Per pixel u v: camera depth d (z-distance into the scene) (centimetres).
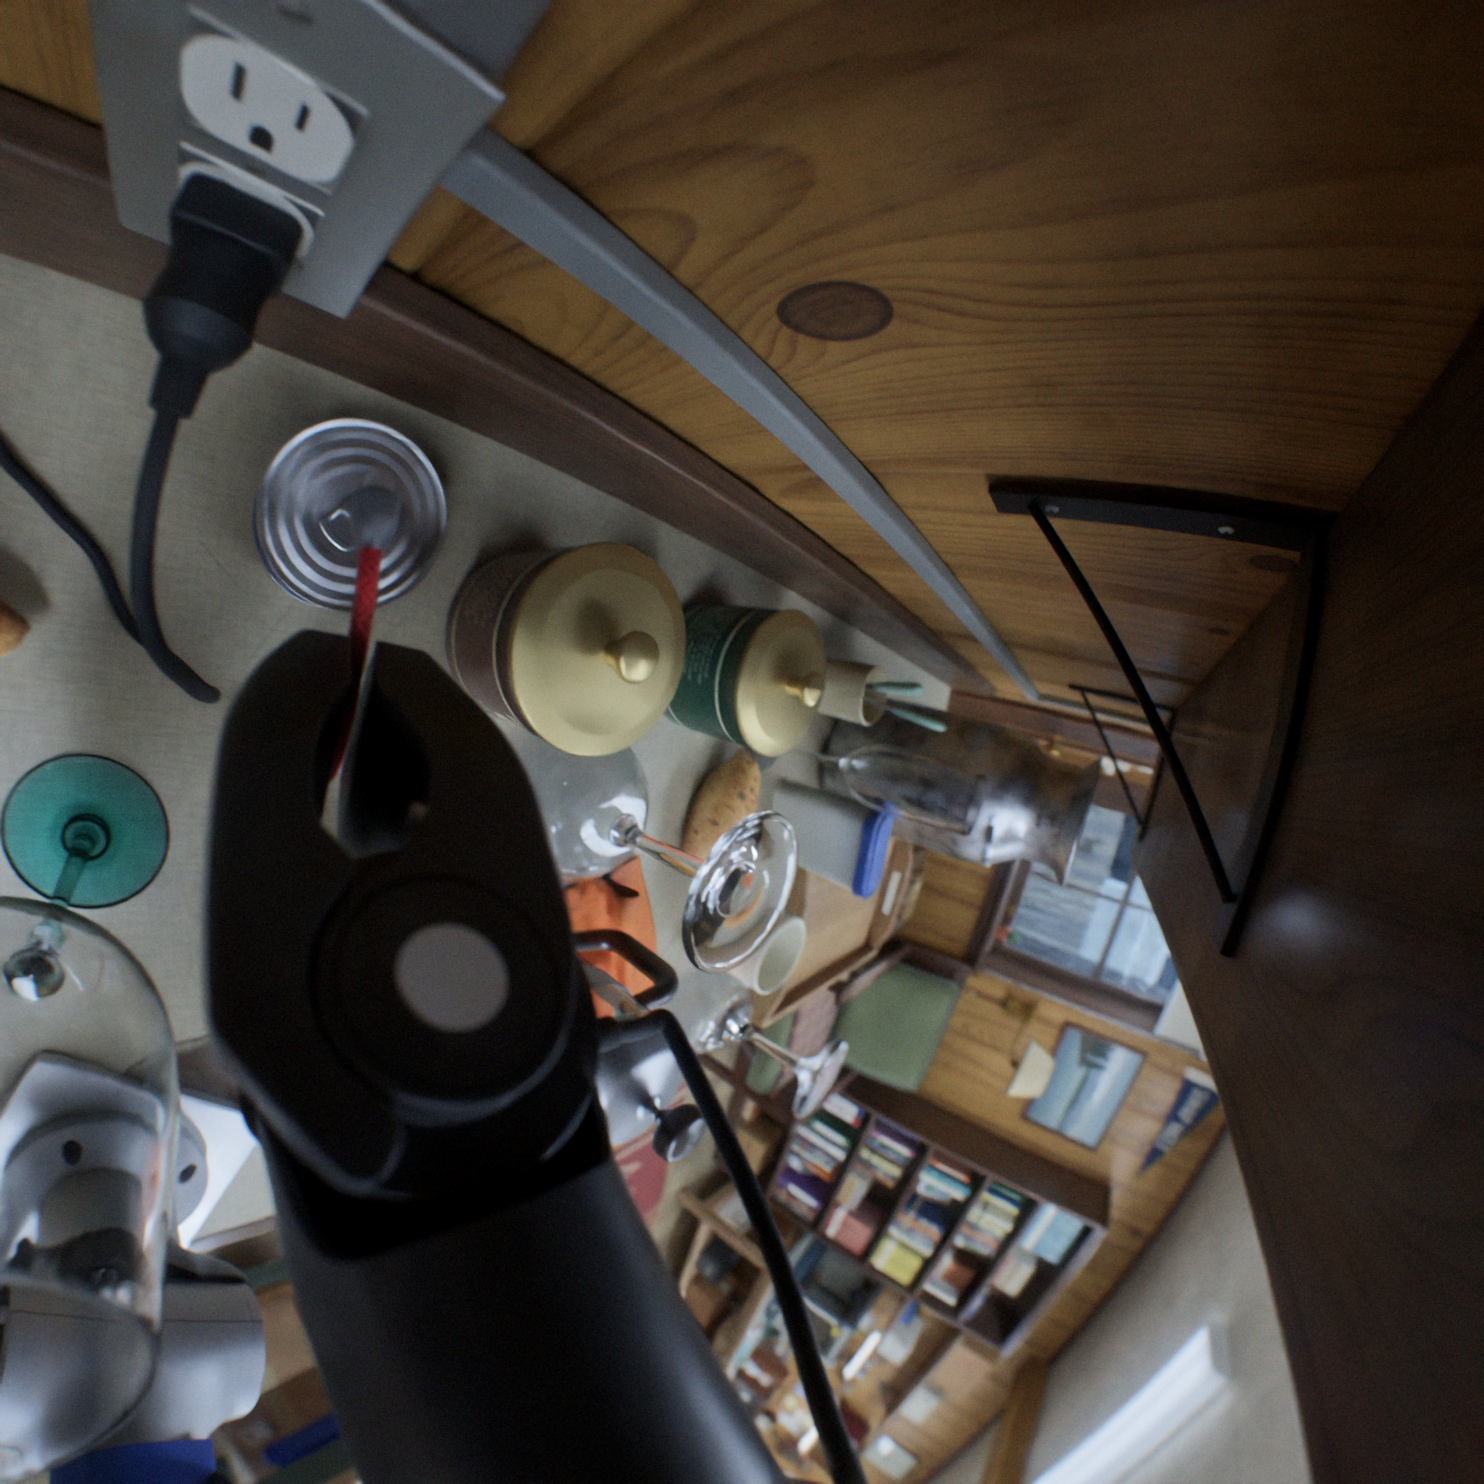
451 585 26.9
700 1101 13.9
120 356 11.7
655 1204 247.2
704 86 7.4
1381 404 8.5
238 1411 10.3
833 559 40.3
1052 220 8.6
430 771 10.1
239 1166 20.8
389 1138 5.4
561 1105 8.3
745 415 22.9
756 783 47.4
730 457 28.2
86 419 11.6
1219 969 16.8
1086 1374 142.1
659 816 45.1
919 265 11.4
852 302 13.7
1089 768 50.0
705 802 45.7
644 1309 6.3
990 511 26.1
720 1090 266.8
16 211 5.6
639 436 24.1
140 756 16.5
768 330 16.1
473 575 27.0
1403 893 6.8
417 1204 6.5
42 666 12.7
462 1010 7.3
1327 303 7.0
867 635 64.9
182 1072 19.0
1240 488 15.4
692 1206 256.0
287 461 16.2
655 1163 234.5
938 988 219.8
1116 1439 88.9
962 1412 197.4
